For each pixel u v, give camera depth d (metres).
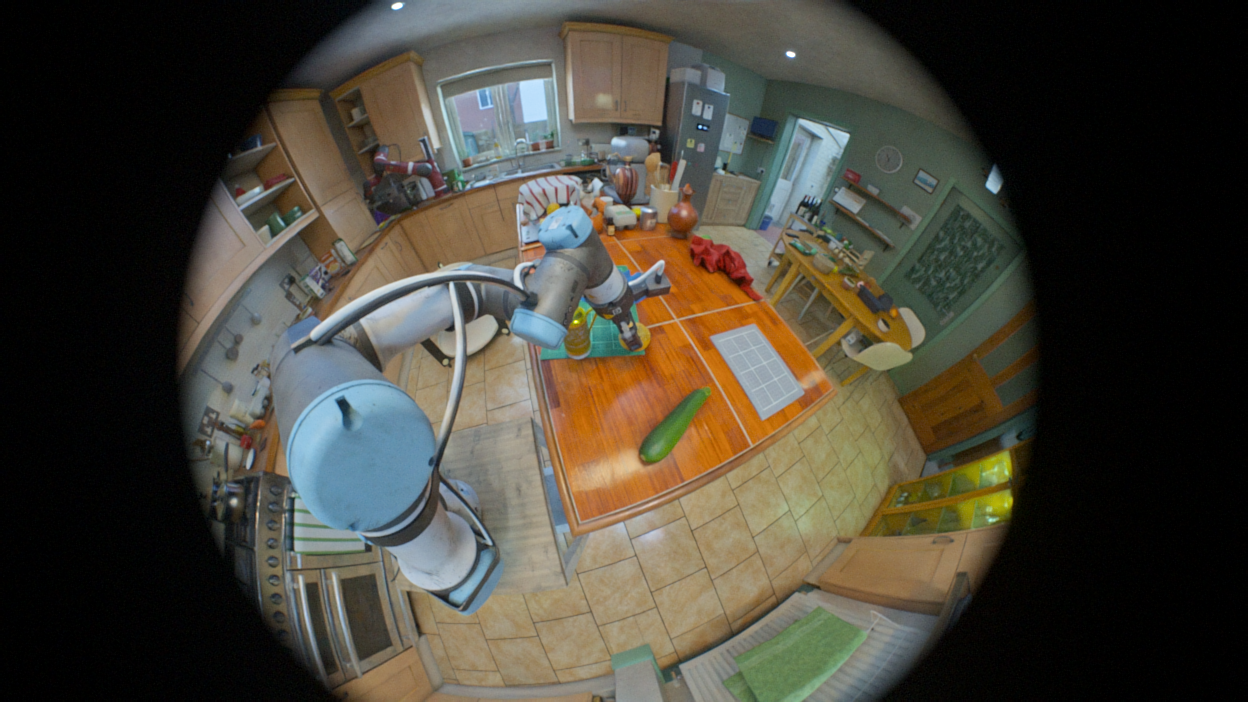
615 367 0.480
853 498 0.918
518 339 1.660
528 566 0.283
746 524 0.959
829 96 0.791
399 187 1.326
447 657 0.443
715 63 1.137
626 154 0.825
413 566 0.103
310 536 0.269
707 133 1.560
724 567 0.837
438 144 1.248
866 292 0.967
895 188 0.797
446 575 0.122
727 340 0.522
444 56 0.606
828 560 0.697
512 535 0.312
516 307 0.219
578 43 0.796
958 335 0.619
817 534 0.845
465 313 0.208
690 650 0.574
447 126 1.218
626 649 0.604
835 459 1.098
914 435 1.062
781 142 1.733
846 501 0.919
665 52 0.938
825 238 1.866
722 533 0.946
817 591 0.567
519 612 0.702
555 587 0.265
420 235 1.623
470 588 0.136
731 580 0.789
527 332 0.206
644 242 0.786
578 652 0.589
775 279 1.891
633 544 0.943
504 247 2.156
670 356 0.497
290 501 0.267
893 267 1.168
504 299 0.221
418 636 0.437
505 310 0.228
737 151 2.235
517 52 0.836
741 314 0.580
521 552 0.296
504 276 0.224
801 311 1.935
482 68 0.863
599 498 0.339
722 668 0.366
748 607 0.679
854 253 1.573
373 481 0.058
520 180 1.640
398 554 0.089
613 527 0.994
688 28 0.650
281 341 0.059
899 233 0.972
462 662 0.447
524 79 1.113
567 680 0.475
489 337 1.475
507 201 1.760
